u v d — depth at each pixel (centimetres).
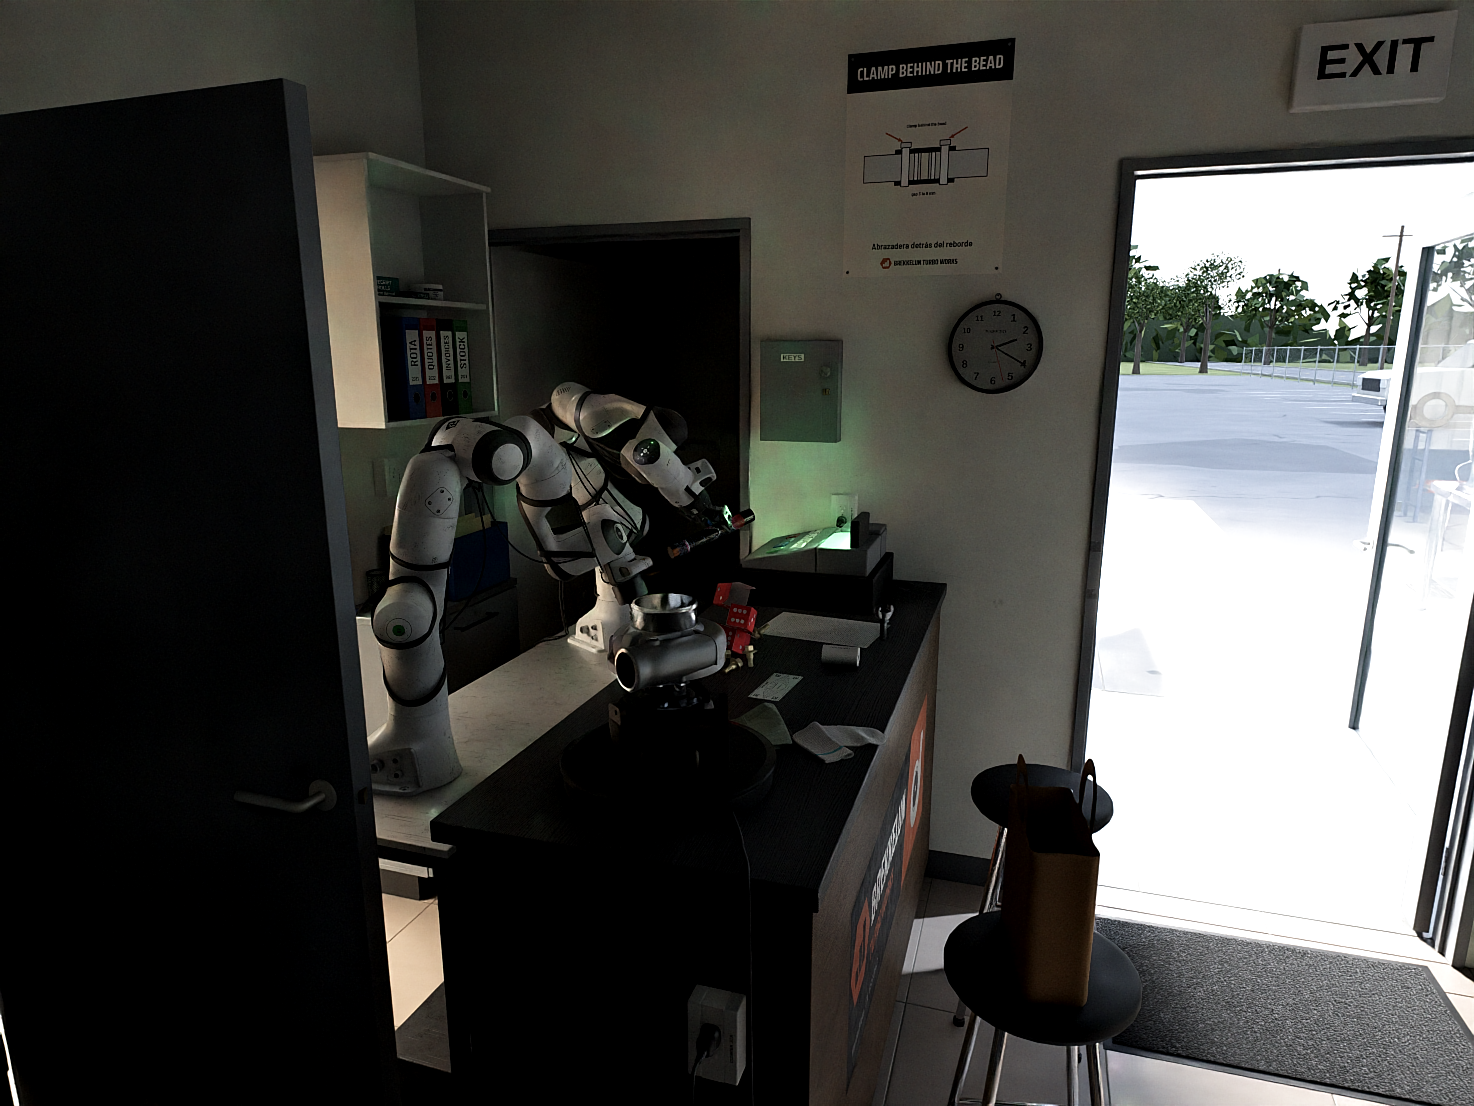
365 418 261.2
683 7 272.7
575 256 410.8
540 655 254.0
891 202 265.6
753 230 279.9
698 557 515.3
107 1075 185.9
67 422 151.2
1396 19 218.5
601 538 201.0
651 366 498.8
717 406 493.6
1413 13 220.8
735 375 487.0
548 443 182.4
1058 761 284.8
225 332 136.0
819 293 277.8
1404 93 220.9
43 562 160.4
